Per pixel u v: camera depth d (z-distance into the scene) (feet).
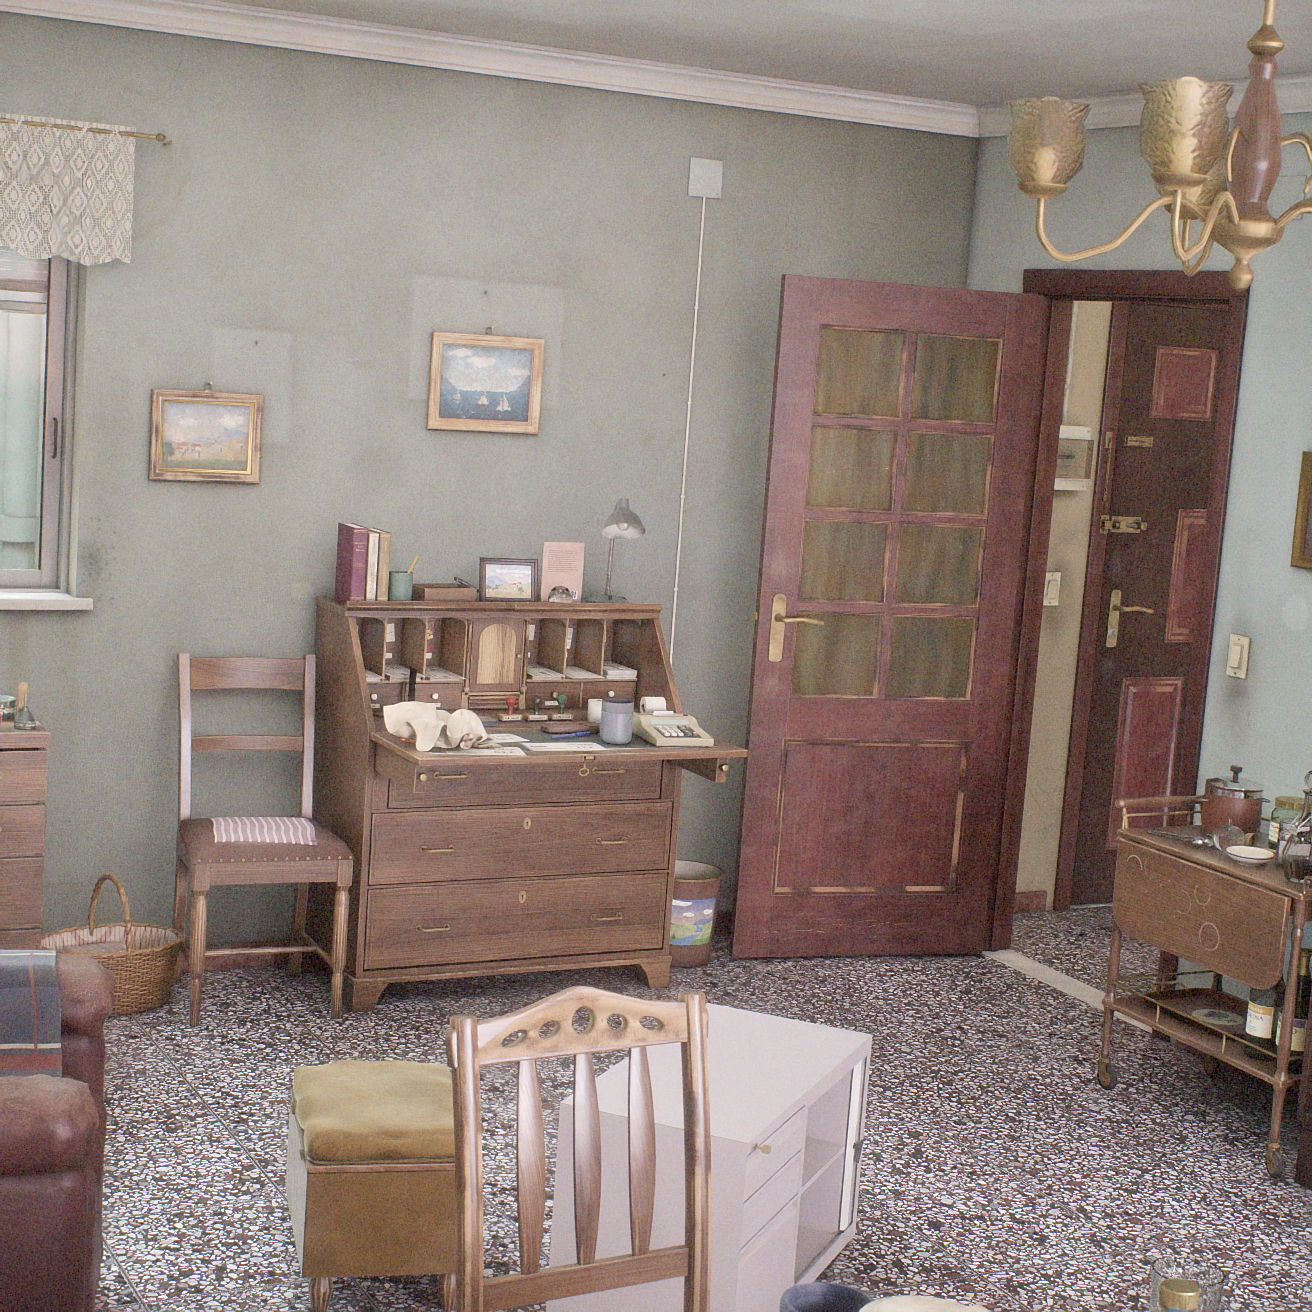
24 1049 13.103
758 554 22.315
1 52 18.241
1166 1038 20.180
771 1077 13.890
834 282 21.057
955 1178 16.454
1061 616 24.208
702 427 21.795
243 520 19.798
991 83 20.496
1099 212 21.065
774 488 21.192
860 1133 14.928
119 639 19.449
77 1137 11.155
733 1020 15.001
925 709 22.033
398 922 19.409
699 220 21.428
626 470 21.483
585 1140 9.769
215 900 20.232
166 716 19.752
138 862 19.842
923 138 22.450
